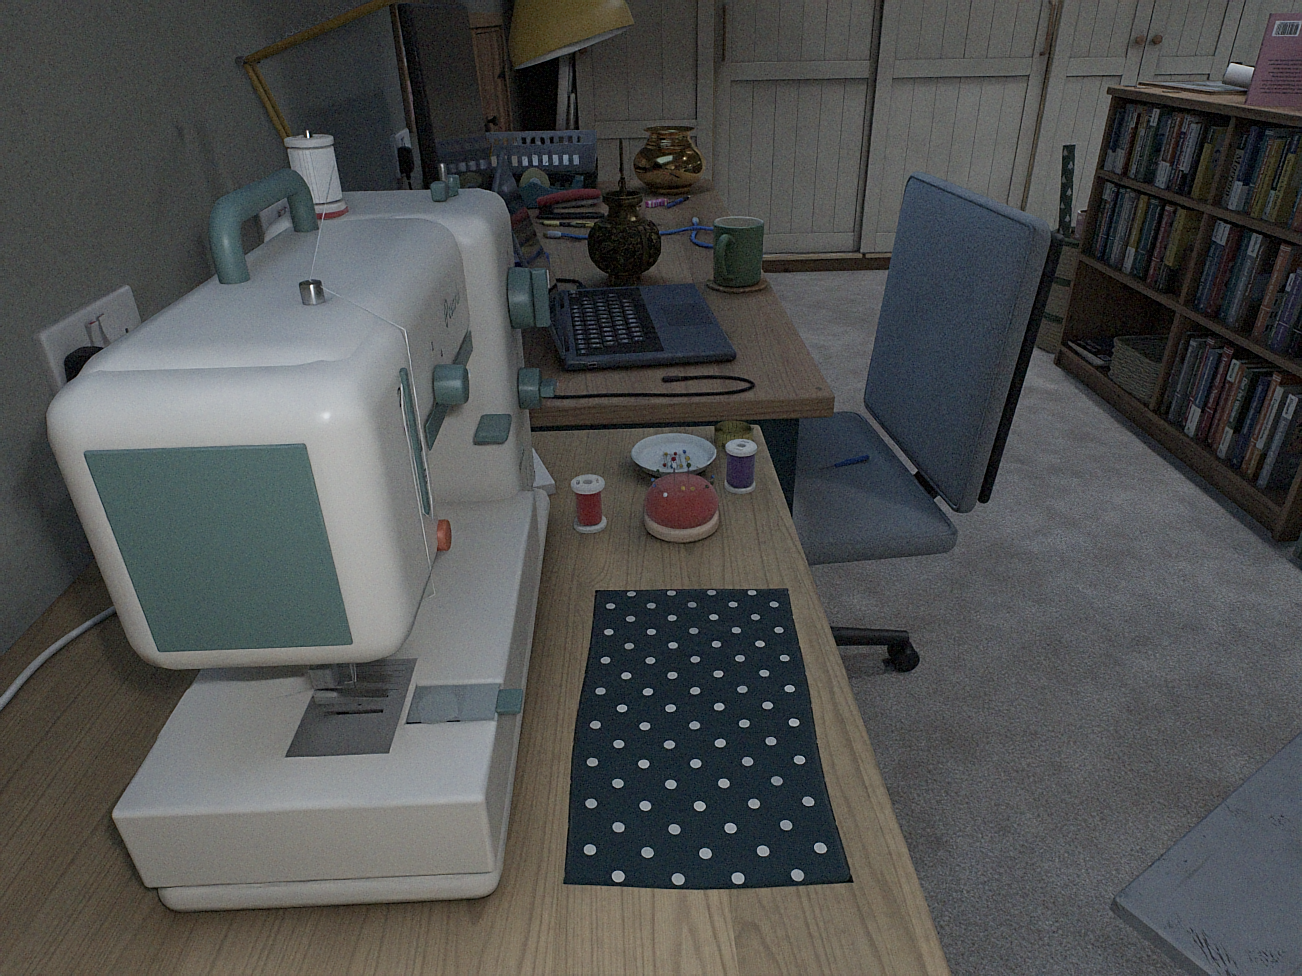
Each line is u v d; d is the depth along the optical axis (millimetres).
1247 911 407
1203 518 2150
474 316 564
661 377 1056
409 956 411
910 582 1931
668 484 730
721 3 3652
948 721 1554
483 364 581
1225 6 3695
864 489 1361
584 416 999
